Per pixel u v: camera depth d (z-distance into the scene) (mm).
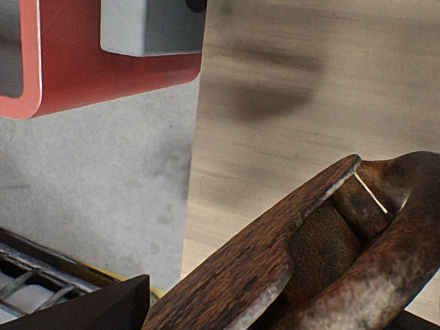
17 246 1649
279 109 184
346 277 73
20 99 211
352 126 175
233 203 207
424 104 162
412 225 76
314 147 183
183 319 96
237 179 202
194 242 222
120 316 79
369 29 161
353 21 163
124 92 284
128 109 1269
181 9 255
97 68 243
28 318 65
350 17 163
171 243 1363
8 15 453
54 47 206
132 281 90
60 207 1498
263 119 188
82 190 1435
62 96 221
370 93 168
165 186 1304
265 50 178
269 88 183
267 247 100
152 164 1297
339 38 166
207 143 202
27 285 1459
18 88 238
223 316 77
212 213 213
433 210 78
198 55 384
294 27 171
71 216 1492
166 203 1322
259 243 110
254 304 71
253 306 71
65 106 232
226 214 210
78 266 1555
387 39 160
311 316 72
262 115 188
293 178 191
